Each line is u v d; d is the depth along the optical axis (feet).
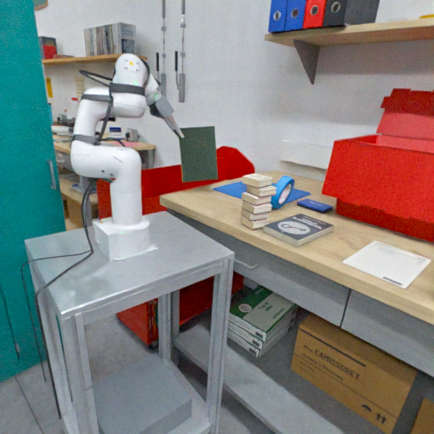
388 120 4.079
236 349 4.674
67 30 9.924
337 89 4.614
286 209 3.739
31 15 3.547
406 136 3.918
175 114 7.278
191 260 2.766
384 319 2.375
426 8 3.688
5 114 3.660
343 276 2.450
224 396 4.666
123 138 8.812
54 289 2.276
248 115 5.842
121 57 2.721
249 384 4.120
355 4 3.571
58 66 11.017
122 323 6.010
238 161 5.923
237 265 3.375
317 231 2.988
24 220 4.171
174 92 7.118
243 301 4.937
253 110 5.737
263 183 2.962
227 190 4.312
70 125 9.270
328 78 4.666
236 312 4.680
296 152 5.172
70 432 3.630
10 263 4.213
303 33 3.961
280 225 3.080
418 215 2.878
